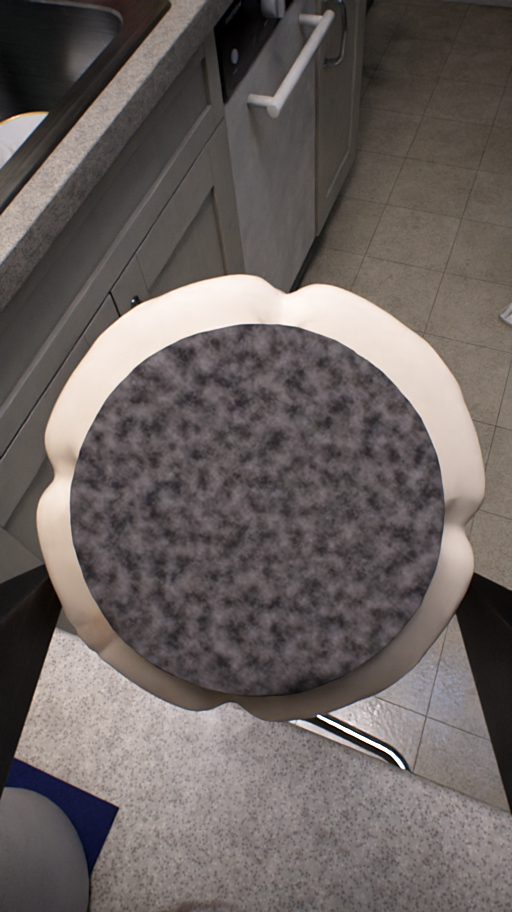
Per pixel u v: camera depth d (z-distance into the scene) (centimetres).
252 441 10.1
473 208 184.2
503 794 110.3
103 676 36.8
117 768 34.3
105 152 65.0
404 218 184.4
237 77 94.4
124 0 76.1
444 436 10.7
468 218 182.3
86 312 74.0
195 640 10.2
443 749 114.6
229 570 10.2
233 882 31.3
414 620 10.8
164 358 10.0
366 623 10.2
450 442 10.7
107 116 64.8
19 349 65.5
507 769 10.0
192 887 31.3
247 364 10.0
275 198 127.8
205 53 83.1
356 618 10.2
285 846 31.9
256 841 32.1
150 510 10.2
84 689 36.5
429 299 168.2
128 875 31.8
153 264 86.1
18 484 70.9
